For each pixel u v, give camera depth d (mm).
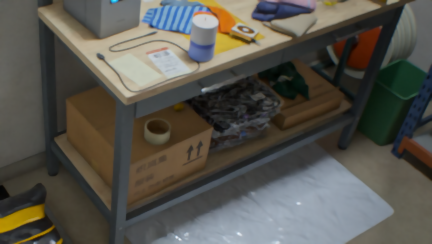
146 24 1877
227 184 2495
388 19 2162
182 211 2385
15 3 1982
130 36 1826
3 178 2469
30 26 2072
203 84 1822
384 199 2446
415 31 2667
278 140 2377
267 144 2351
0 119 2269
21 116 2316
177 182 2194
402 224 2350
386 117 2572
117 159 1854
